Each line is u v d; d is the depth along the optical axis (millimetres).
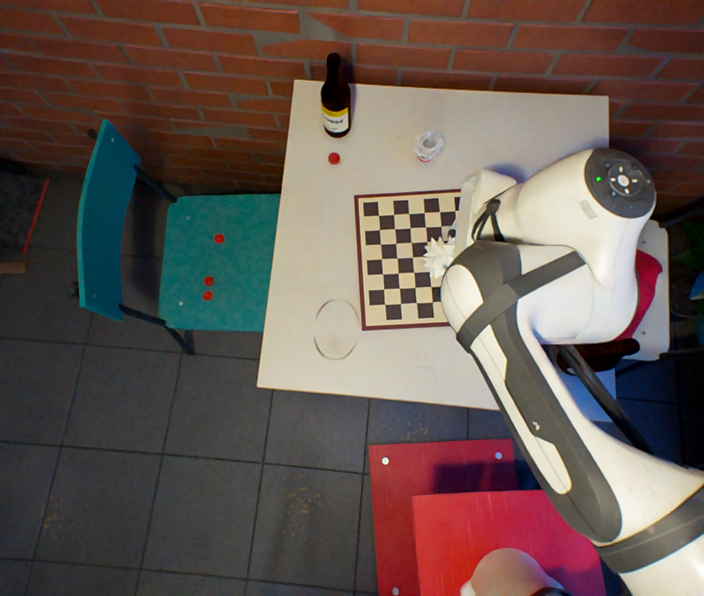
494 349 447
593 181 452
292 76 1267
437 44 1120
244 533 1673
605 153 468
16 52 1313
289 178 1152
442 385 1039
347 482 1700
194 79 1324
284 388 1044
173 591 1642
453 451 1701
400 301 1076
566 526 1026
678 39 1058
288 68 1240
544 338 482
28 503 1712
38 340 1838
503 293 442
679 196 1685
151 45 1216
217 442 1739
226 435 1744
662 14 1000
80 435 1757
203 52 1223
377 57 1171
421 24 1068
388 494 1675
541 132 1163
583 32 1055
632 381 1756
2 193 1961
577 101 1178
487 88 1241
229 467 1720
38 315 1855
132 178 1260
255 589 1636
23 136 1733
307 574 1642
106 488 1715
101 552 1672
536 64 1148
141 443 1745
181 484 1712
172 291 1393
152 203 1946
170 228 1435
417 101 1189
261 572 1646
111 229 1191
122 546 1674
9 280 1887
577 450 386
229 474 1715
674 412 1731
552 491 410
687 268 1681
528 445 426
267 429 1748
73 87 1423
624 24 1032
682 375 1757
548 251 483
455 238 719
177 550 1667
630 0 974
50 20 1181
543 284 449
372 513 1677
